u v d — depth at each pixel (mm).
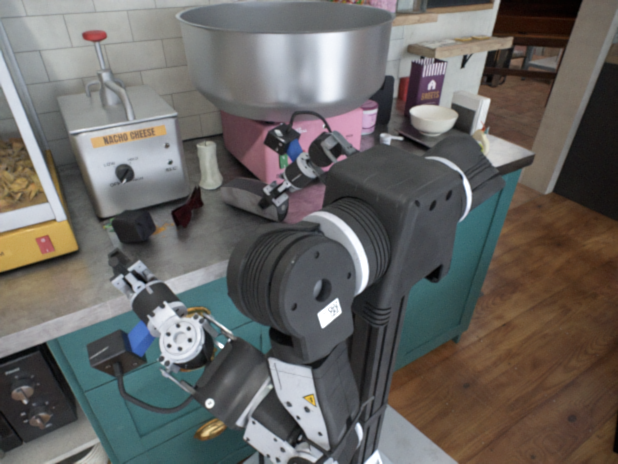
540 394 1616
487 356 1763
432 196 410
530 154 1254
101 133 836
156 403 976
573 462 1405
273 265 356
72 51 1049
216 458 1234
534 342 1827
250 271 374
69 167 1158
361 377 623
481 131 1179
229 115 1103
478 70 1900
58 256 832
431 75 1413
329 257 371
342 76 856
